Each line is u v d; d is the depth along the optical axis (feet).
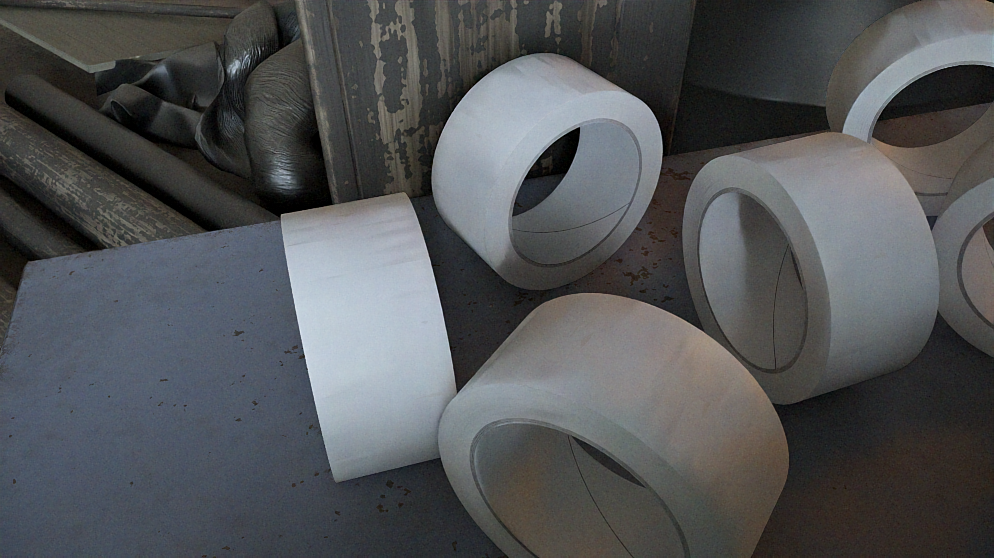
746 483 0.806
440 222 1.588
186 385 1.289
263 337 1.364
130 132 5.971
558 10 1.454
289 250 0.965
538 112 1.211
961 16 1.385
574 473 1.062
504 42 1.472
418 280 0.954
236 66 6.056
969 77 2.883
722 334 1.269
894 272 1.018
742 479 0.802
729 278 1.296
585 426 0.790
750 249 1.301
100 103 6.774
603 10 1.476
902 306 1.032
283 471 1.160
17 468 1.178
